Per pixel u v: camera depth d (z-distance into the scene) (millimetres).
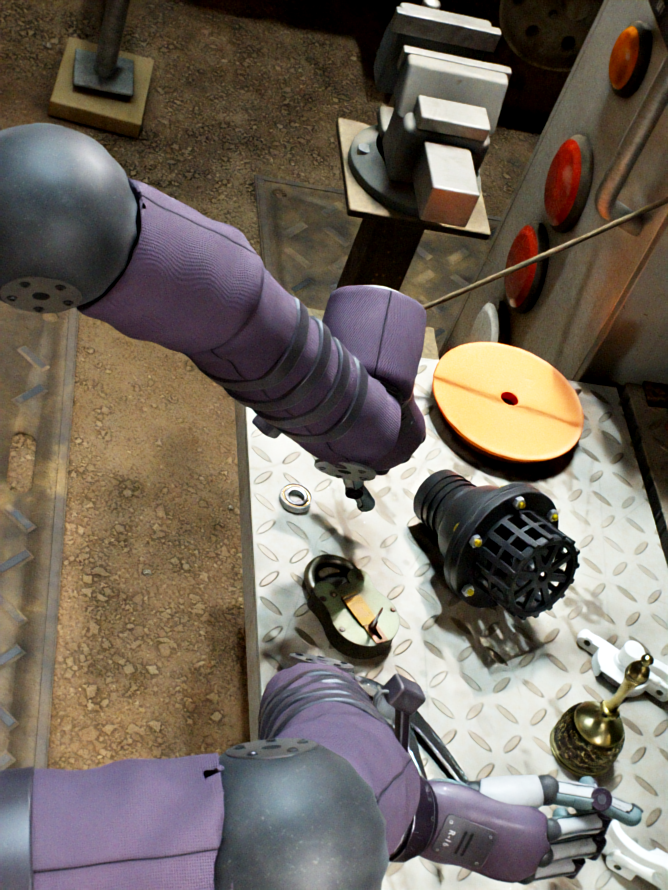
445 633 1345
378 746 765
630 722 1339
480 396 1531
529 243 1795
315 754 675
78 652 2235
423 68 1628
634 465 1568
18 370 2568
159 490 2486
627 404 1643
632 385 1655
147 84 3162
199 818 644
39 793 652
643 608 1436
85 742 2140
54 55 3202
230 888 642
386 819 722
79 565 2340
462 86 1645
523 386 1561
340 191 3163
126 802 647
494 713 1302
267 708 933
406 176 1677
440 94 1644
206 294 844
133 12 3395
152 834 641
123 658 2250
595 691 1351
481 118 1645
